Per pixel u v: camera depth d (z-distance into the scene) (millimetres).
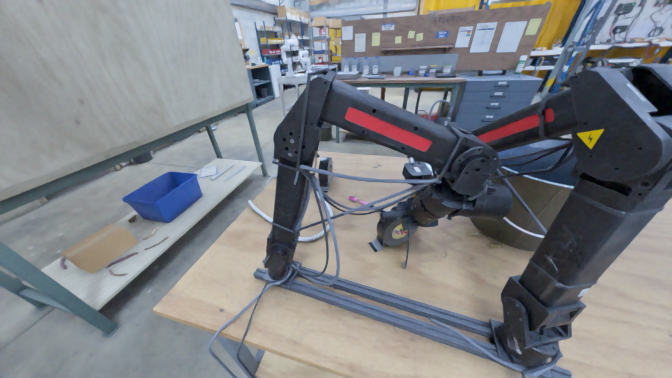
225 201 2141
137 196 1622
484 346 384
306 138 275
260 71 5890
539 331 344
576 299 292
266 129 3987
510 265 538
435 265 547
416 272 532
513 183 491
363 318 449
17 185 795
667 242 579
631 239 237
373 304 472
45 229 1905
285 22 7495
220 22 1593
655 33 4744
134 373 1021
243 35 5557
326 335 425
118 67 1041
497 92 2424
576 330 417
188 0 1341
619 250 245
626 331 413
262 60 6405
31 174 824
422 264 551
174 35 1280
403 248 595
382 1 7790
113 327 1173
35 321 1245
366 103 259
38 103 821
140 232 1538
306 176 310
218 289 517
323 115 272
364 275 531
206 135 3840
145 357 1072
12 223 1994
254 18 5899
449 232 638
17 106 777
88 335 1169
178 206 1658
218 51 1604
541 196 463
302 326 441
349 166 1008
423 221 407
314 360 393
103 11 969
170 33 1257
